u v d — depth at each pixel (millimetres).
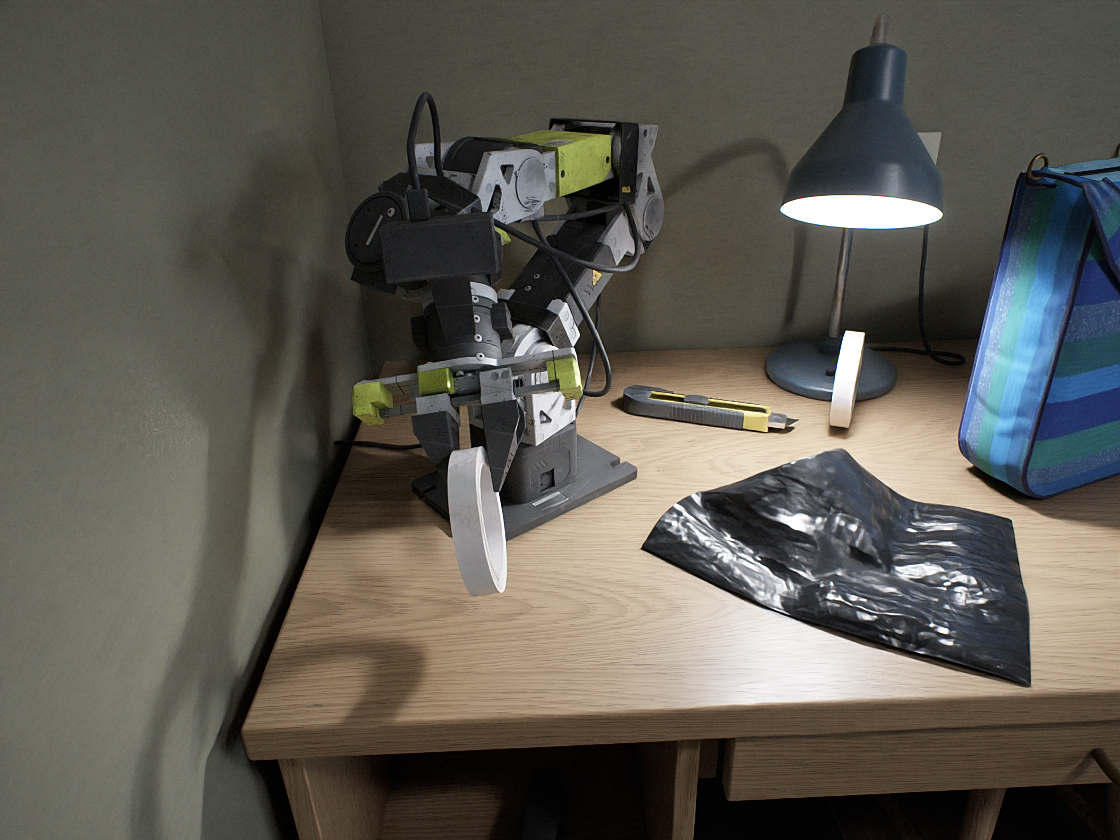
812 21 900
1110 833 1015
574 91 924
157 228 484
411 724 529
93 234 414
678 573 656
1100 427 713
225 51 603
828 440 842
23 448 352
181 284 513
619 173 705
